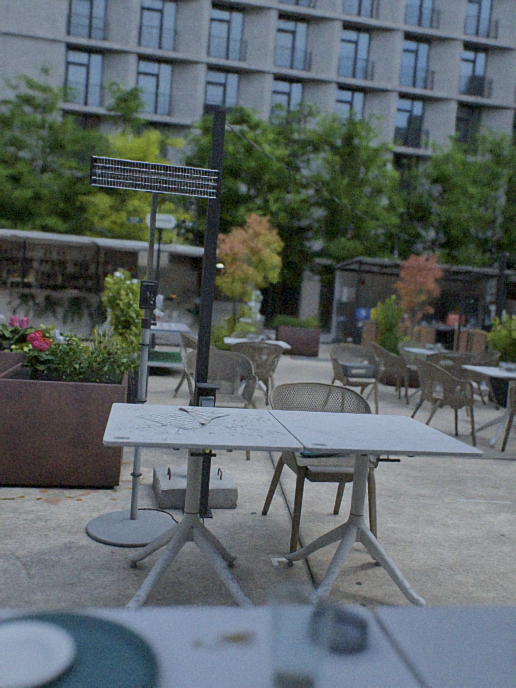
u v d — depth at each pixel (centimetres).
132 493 329.5
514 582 303.3
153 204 319.0
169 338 1477.3
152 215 319.4
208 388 348.2
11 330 500.9
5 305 1402.9
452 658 98.7
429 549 337.0
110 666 88.7
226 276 973.2
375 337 1589.7
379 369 737.3
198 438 235.9
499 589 294.1
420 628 107.3
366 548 299.4
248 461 489.6
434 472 500.5
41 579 268.6
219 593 268.5
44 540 309.5
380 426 288.5
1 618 96.2
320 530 352.6
